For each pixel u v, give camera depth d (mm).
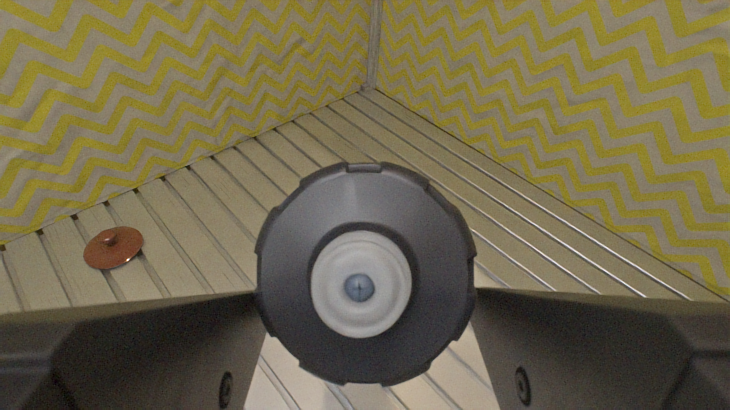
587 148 684
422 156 843
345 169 112
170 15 606
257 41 733
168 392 67
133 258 625
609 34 580
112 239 610
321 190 112
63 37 532
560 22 621
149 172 733
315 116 931
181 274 610
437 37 807
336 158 823
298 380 511
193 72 682
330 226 110
